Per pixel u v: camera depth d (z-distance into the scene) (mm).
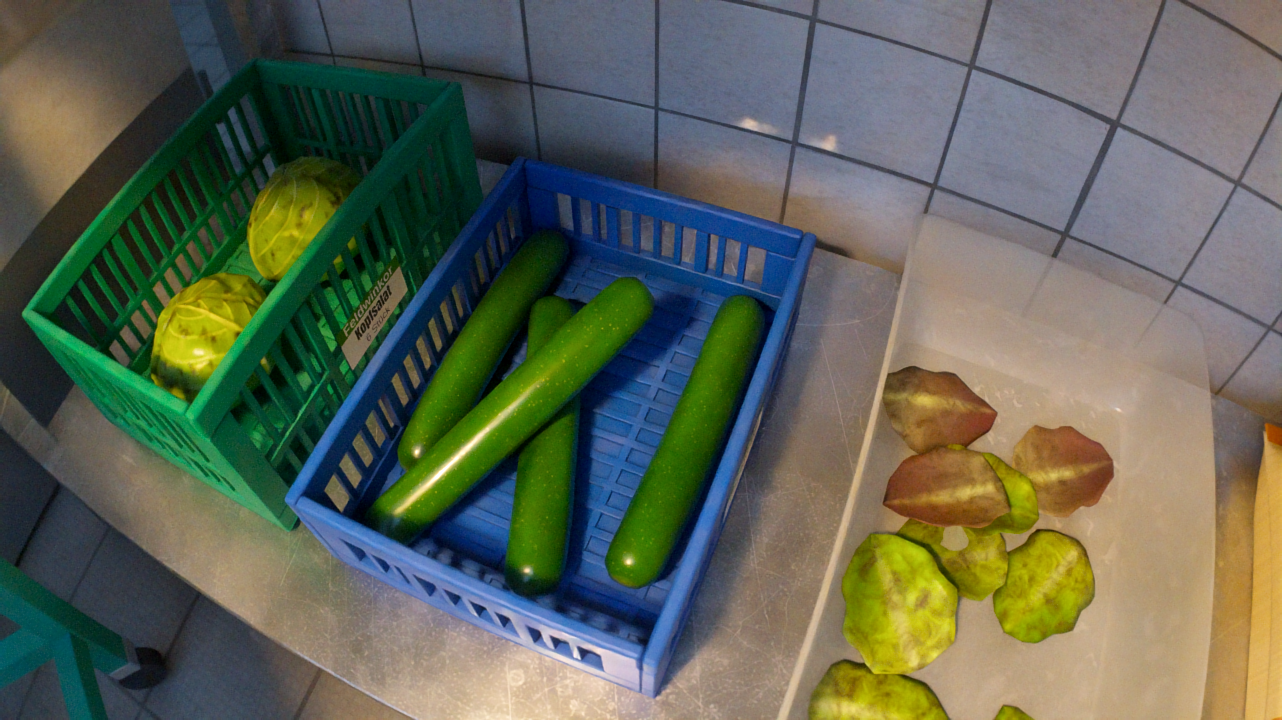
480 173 900
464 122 715
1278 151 488
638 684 535
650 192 702
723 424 645
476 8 766
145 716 702
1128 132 575
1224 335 680
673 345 736
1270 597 530
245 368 519
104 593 788
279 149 840
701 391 649
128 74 794
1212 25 444
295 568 621
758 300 757
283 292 539
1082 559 597
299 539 637
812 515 651
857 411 709
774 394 720
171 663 745
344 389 664
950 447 675
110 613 773
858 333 760
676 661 581
